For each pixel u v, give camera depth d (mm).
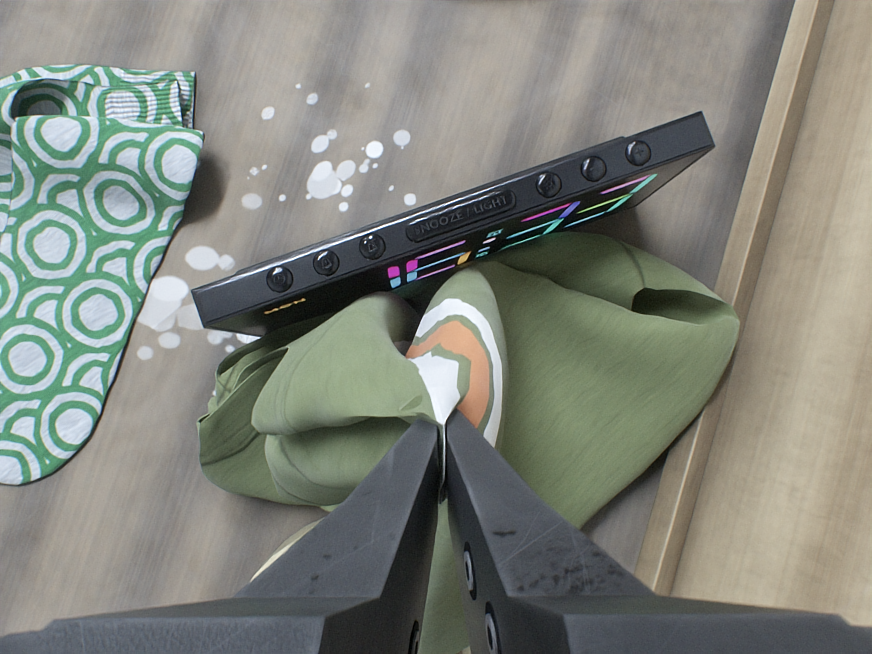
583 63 301
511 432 261
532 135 299
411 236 209
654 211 297
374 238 209
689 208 298
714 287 283
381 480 95
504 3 303
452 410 118
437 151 297
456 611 217
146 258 289
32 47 297
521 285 256
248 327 241
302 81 298
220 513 285
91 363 285
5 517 283
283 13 300
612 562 75
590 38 302
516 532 81
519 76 300
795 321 260
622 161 213
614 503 288
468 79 300
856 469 225
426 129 298
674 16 304
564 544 78
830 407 239
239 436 254
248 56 299
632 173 213
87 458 286
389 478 95
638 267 254
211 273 292
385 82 299
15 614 281
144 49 298
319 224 294
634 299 278
